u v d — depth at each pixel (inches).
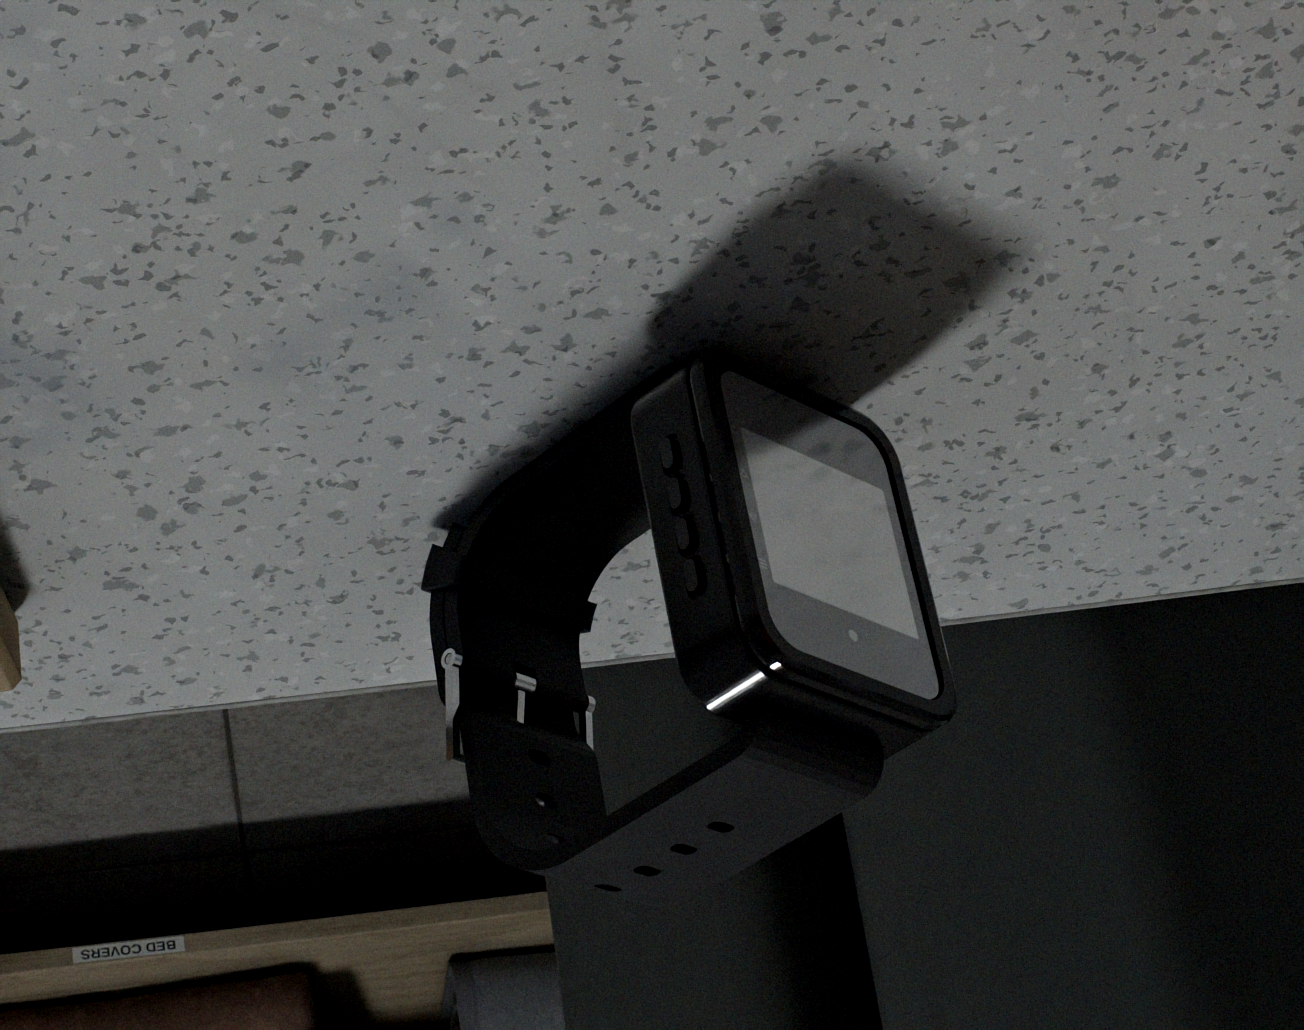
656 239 15.40
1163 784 50.16
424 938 90.86
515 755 16.67
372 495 16.88
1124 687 51.27
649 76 14.35
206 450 16.26
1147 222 15.98
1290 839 50.57
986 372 16.90
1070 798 51.11
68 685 18.01
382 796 93.68
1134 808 50.04
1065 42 14.64
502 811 16.33
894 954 54.72
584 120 14.54
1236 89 15.16
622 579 18.06
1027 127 15.14
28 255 14.64
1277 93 15.24
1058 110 15.07
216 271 15.01
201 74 13.79
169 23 13.47
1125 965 49.07
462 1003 90.79
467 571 16.96
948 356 16.71
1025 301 16.40
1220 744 51.16
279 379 15.84
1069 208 15.76
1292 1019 48.12
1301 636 53.84
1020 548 18.55
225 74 13.82
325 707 88.60
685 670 15.03
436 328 15.71
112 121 13.95
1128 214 15.89
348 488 16.79
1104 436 17.65
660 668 63.97
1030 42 14.60
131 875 95.32
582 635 18.52
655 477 15.59
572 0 13.82
